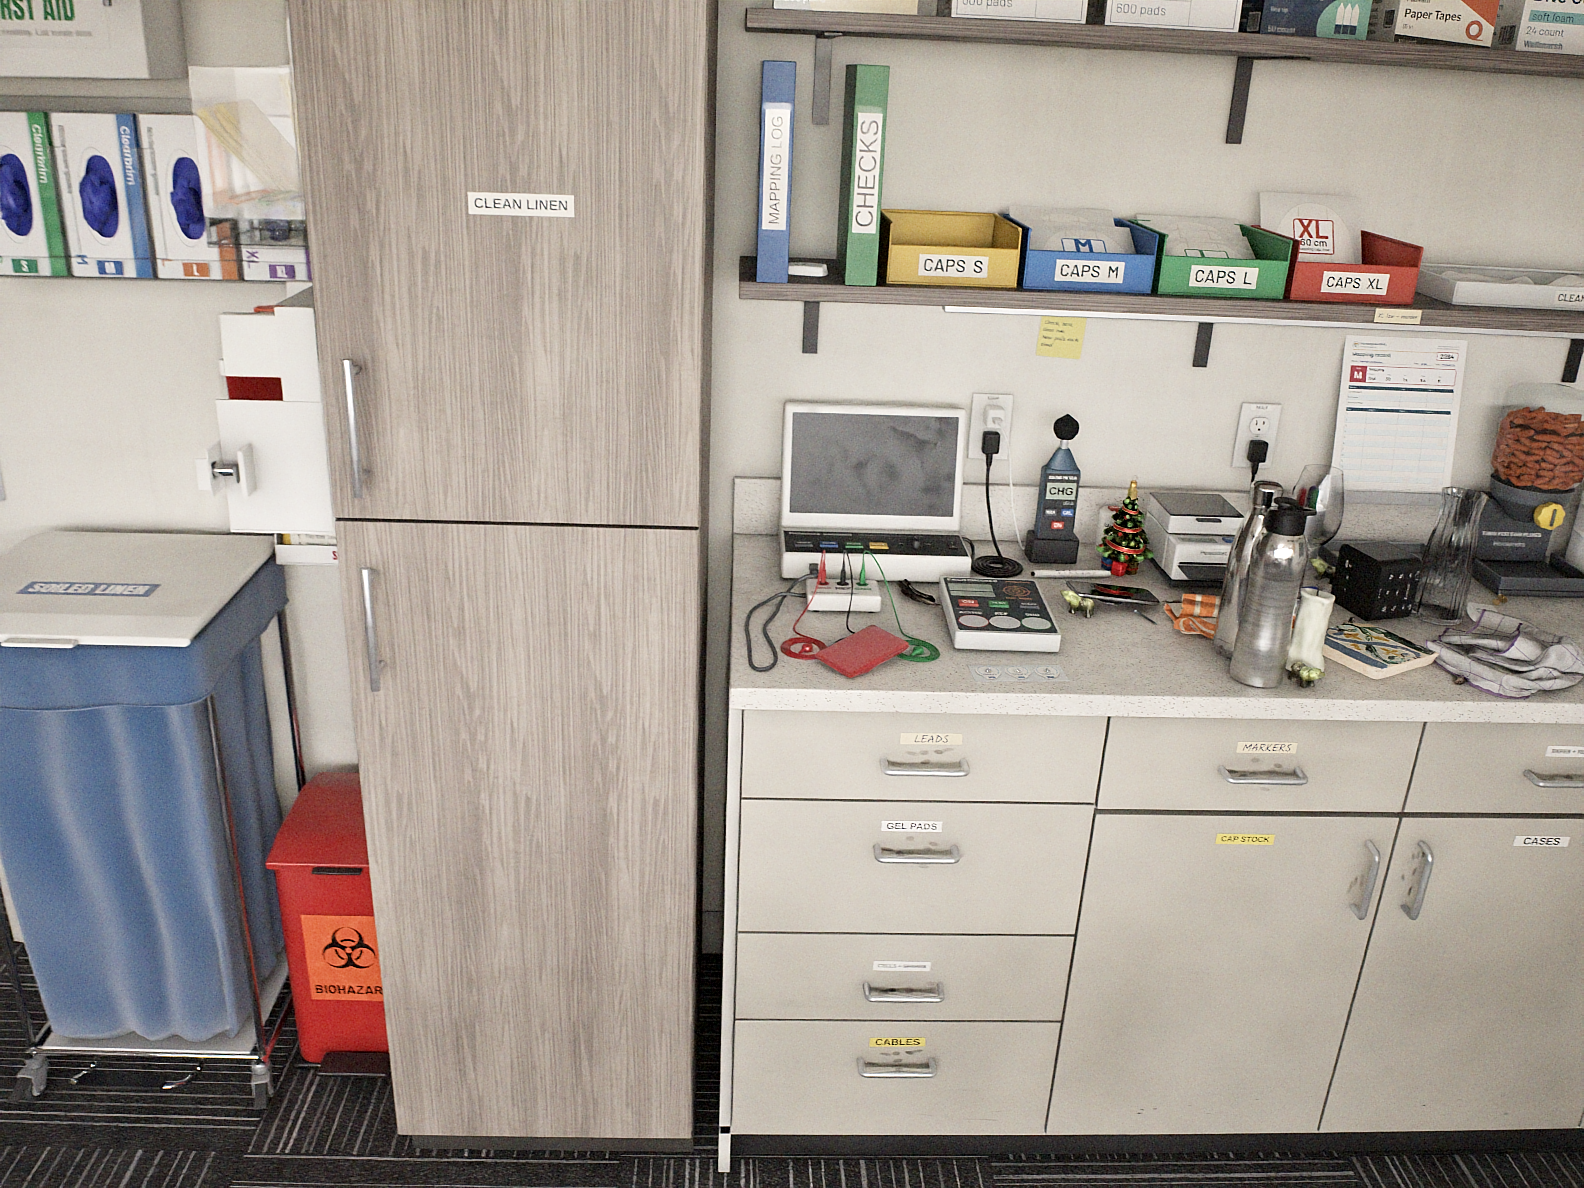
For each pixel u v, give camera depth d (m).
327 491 1.625
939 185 2.068
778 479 2.228
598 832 1.806
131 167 1.948
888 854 1.849
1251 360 2.192
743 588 2.030
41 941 2.070
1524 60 1.764
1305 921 1.919
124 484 2.211
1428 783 1.834
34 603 1.886
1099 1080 2.022
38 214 1.969
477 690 1.716
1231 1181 2.113
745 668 1.764
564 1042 1.944
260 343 1.560
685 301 1.532
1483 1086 2.058
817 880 1.862
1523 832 1.872
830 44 1.977
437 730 1.737
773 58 1.988
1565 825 1.870
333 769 2.435
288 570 2.281
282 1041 2.329
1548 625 2.019
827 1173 2.103
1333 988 1.969
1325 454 2.260
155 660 1.834
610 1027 1.936
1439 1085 2.053
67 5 1.790
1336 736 1.799
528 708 1.729
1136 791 1.822
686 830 1.809
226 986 2.129
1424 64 1.809
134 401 2.157
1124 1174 2.121
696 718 1.765
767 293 1.856
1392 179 2.084
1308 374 2.205
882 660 1.782
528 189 1.477
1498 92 2.037
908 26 1.727
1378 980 1.967
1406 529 2.298
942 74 2.004
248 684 2.166
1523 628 1.926
